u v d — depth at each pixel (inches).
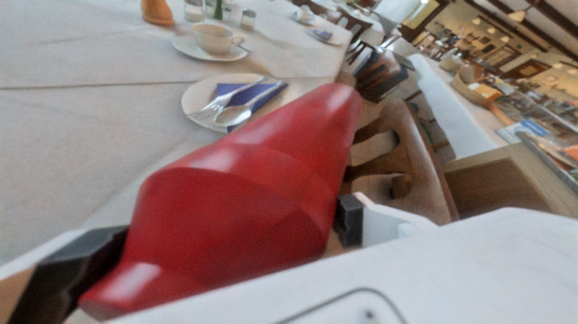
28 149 6.95
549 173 20.59
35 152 6.96
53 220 5.96
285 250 1.99
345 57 105.10
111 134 8.44
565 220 2.08
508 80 188.97
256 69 17.37
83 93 9.28
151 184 2.18
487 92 43.18
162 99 10.88
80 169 7.13
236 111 11.41
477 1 224.10
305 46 27.40
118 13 15.08
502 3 182.31
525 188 21.77
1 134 6.95
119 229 2.02
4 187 6.04
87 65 10.49
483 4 222.70
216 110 11.42
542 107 104.53
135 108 9.81
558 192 19.20
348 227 2.65
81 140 7.82
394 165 18.21
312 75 21.22
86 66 10.42
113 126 8.72
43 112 7.99
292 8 42.54
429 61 72.66
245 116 11.30
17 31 10.26
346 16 68.64
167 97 11.13
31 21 11.11
